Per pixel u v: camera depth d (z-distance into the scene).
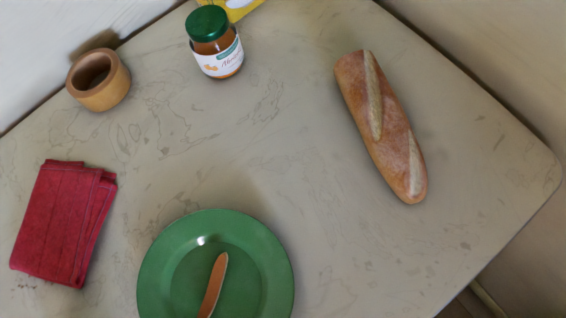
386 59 0.533
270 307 0.410
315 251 0.441
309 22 0.579
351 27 0.564
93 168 0.523
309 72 0.541
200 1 0.578
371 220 0.446
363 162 0.476
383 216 0.446
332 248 0.440
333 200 0.462
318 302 0.418
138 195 0.502
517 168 0.443
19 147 0.569
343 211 0.455
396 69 0.524
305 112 0.516
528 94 0.457
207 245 0.457
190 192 0.493
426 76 0.513
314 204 0.464
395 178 0.428
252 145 0.507
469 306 1.040
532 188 0.430
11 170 0.553
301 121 0.511
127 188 0.509
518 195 0.429
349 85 0.476
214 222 0.457
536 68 0.419
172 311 0.429
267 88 0.540
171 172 0.509
